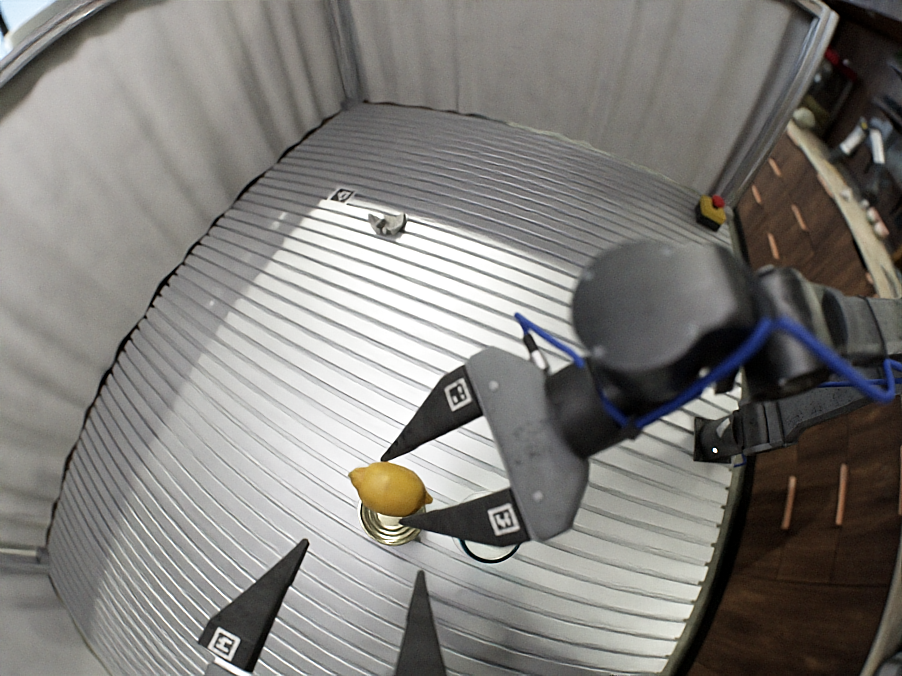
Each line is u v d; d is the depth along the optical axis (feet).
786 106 1.058
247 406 1.644
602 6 1.413
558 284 1.873
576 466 0.558
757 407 0.993
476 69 2.423
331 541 1.322
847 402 0.530
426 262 1.976
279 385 1.657
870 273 1.485
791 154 3.173
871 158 1.837
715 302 0.282
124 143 1.274
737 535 2.834
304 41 2.169
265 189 2.482
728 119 1.593
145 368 1.736
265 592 0.515
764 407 0.967
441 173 2.387
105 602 0.917
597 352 0.374
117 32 0.724
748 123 1.483
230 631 0.402
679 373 0.338
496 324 1.763
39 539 0.935
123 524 1.227
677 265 0.330
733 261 0.290
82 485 1.306
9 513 0.683
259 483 1.413
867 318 0.252
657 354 0.316
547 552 1.229
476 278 1.905
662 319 0.325
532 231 2.064
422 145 2.601
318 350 1.741
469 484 1.436
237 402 1.619
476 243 2.030
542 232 2.059
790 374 0.288
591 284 0.413
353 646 1.047
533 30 1.842
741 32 0.937
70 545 1.056
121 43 0.807
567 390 0.555
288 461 1.505
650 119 2.042
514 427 0.652
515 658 0.987
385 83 2.904
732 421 1.139
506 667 0.983
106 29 0.640
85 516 1.199
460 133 2.680
